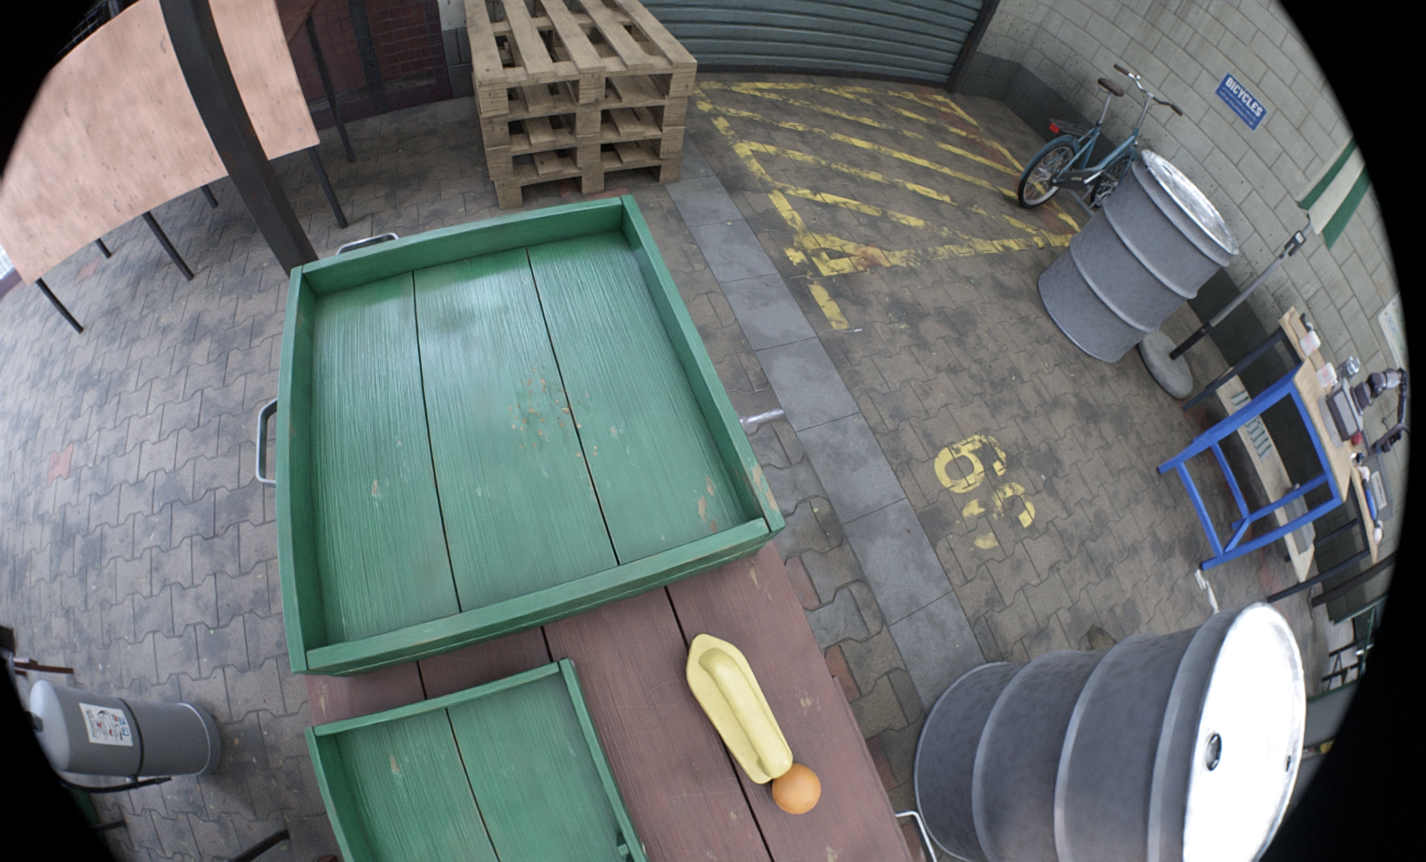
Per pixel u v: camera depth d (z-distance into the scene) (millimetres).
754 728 398
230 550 1124
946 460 1614
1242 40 1366
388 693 429
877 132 2687
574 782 413
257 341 1457
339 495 462
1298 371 1085
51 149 670
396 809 367
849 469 1547
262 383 1387
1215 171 2052
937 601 1370
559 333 597
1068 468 1683
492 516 480
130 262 1535
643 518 502
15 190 610
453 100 2297
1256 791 372
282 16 1198
